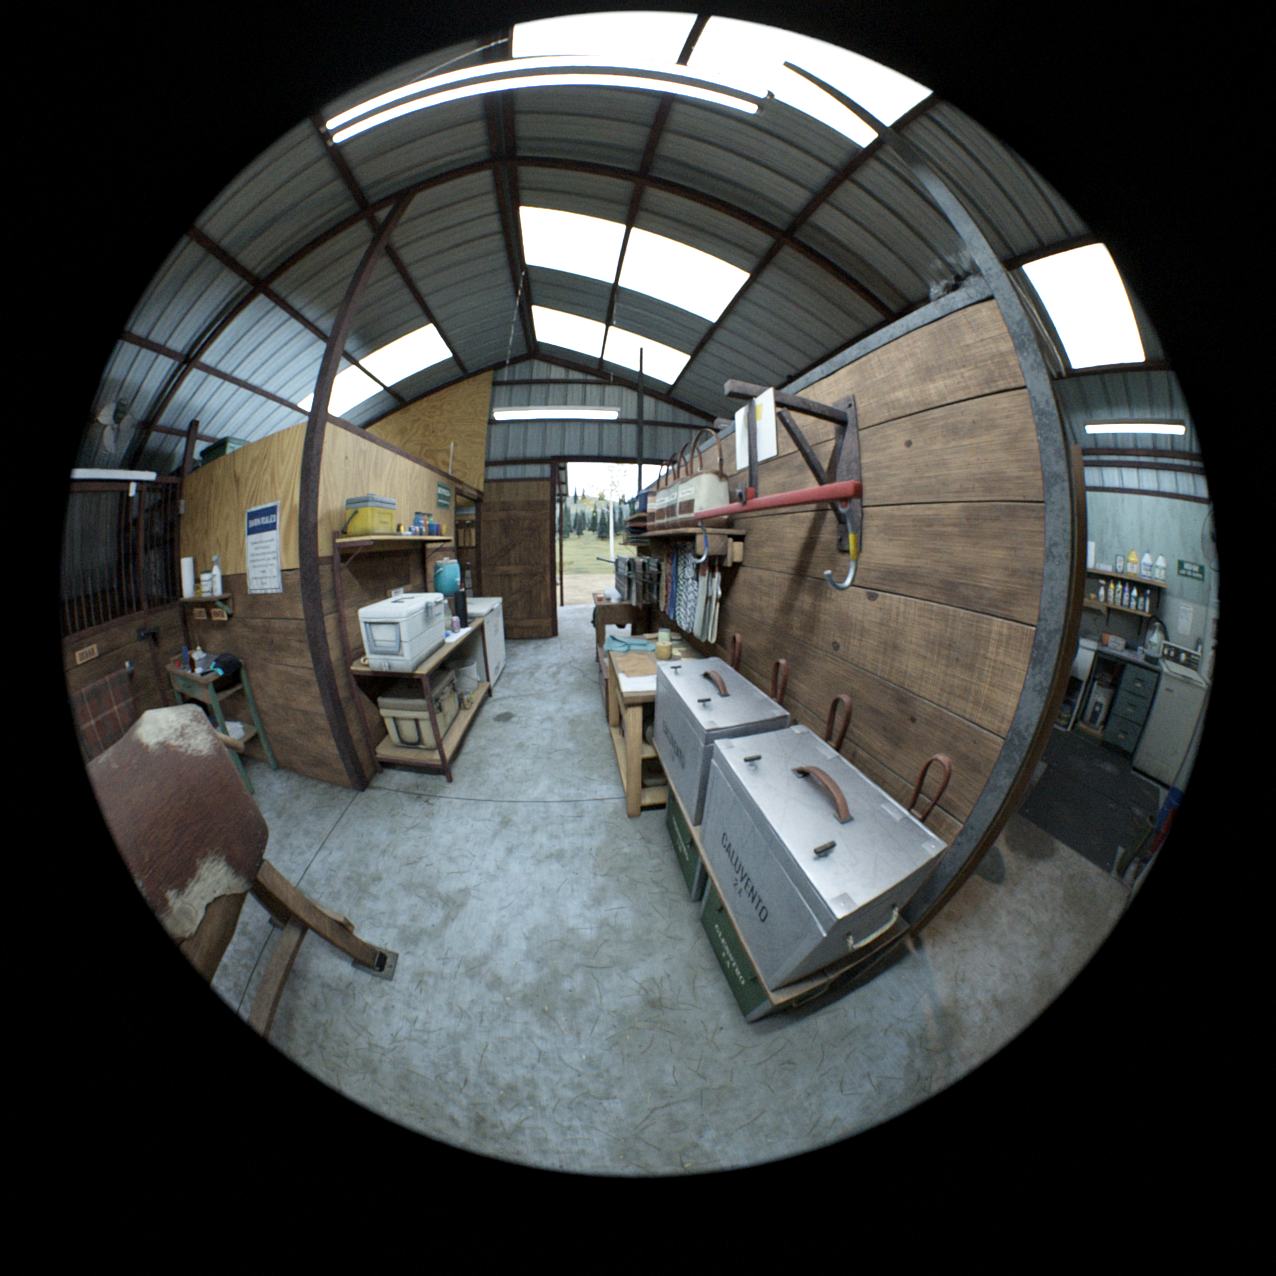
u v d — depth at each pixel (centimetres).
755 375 376.7
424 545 271.0
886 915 33.9
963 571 48.3
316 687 128.7
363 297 175.7
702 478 141.7
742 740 81.4
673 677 125.8
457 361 388.5
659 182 115.3
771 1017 42.8
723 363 372.6
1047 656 27.4
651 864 128.8
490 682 304.3
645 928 92.0
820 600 98.7
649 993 60.6
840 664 88.6
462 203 125.9
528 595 498.1
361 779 143.2
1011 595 36.5
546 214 167.9
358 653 166.9
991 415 34.4
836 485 45.4
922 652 59.3
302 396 248.2
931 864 32.2
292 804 103.4
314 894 58.7
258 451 98.6
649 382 489.4
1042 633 29.0
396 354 303.2
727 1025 43.2
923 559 59.3
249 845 27.8
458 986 50.1
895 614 68.3
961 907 54.0
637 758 156.5
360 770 144.8
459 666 286.7
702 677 124.7
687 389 474.8
